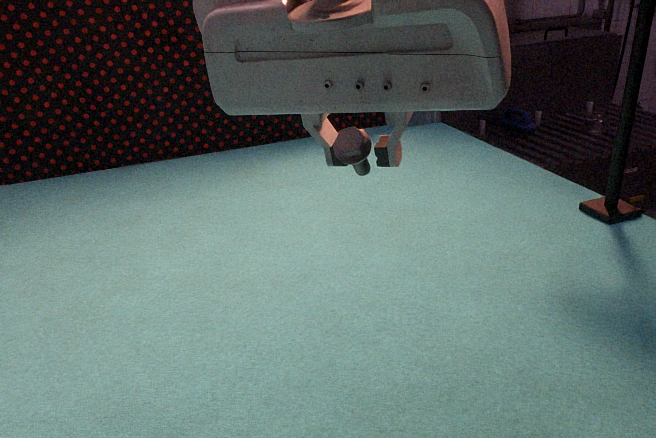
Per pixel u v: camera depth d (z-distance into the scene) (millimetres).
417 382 530
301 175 1034
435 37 327
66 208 947
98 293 699
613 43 2231
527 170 1003
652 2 701
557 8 2455
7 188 1046
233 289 693
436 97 345
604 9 2508
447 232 802
